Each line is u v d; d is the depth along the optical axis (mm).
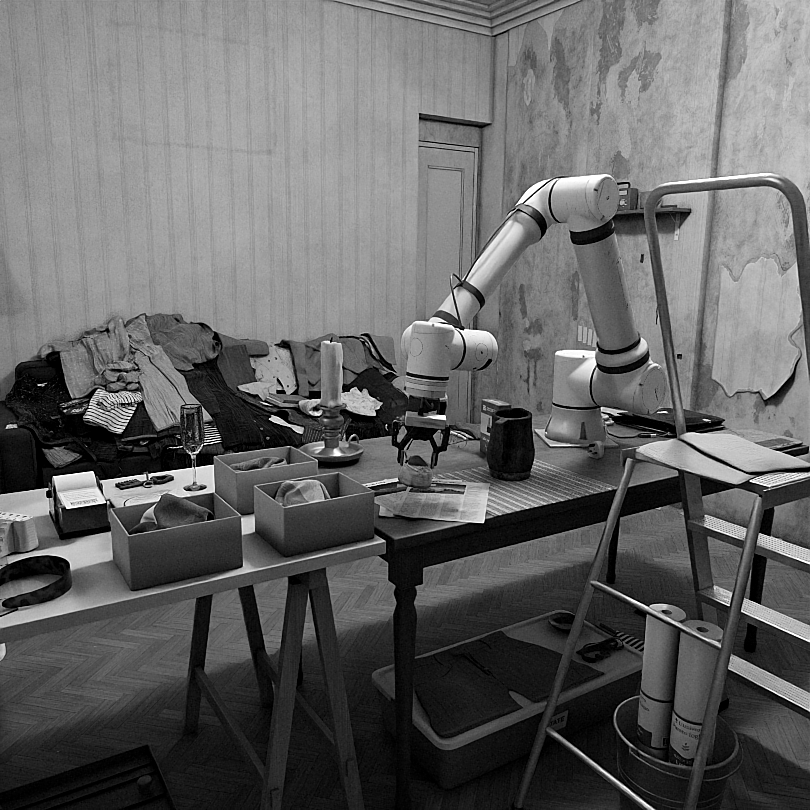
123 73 3843
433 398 1673
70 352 3683
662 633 1658
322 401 2095
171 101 3994
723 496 3832
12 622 1167
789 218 3399
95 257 3921
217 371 3976
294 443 3669
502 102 5053
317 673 2372
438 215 5213
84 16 3703
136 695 2242
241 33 4133
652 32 3875
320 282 4656
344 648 2527
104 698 2223
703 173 3697
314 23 4350
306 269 4589
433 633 2637
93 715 2140
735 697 2270
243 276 4378
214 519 1388
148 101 3932
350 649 2521
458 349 1672
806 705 1855
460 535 1713
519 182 4938
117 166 3903
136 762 1937
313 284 4632
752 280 3580
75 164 3794
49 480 3122
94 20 3730
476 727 1854
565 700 1996
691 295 3822
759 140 3487
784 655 2518
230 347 4066
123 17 3799
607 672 2118
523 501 1782
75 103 3747
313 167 4500
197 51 4023
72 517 1513
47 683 2297
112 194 3913
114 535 1373
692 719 1608
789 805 1819
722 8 3527
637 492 1946
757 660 2484
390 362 4646
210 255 4250
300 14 4296
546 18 4587
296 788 1855
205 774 1901
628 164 4088
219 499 1467
